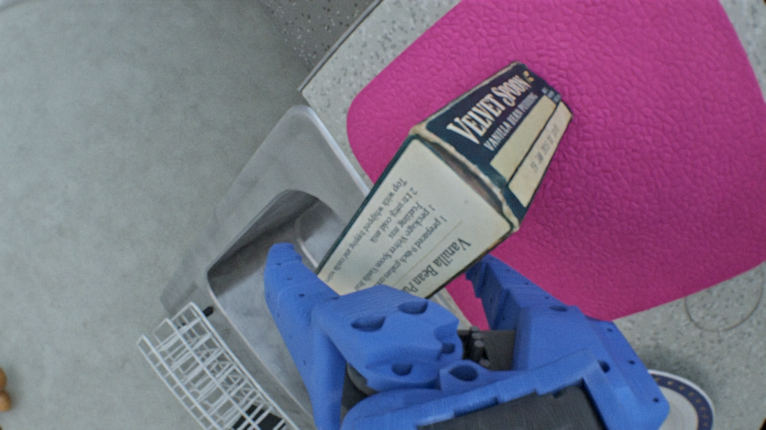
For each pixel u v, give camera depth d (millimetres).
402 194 99
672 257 142
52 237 677
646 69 117
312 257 637
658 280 151
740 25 83
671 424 168
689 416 150
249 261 569
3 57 634
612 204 152
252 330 546
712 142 110
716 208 119
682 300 150
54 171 719
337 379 82
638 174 139
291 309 93
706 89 104
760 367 122
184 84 1045
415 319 68
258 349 541
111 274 758
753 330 123
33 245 634
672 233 138
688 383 142
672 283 146
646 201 141
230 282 547
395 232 107
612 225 156
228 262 532
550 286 191
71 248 705
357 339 61
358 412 51
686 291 142
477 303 227
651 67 116
